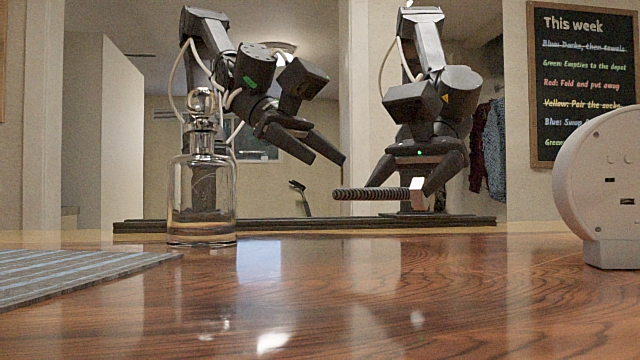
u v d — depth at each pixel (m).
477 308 0.291
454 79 0.635
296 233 0.831
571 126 1.739
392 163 0.663
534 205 1.718
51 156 1.492
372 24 1.635
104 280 0.381
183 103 5.329
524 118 1.720
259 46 0.690
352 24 1.612
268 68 0.661
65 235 0.798
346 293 0.338
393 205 1.631
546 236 0.742
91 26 3.048
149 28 3.109
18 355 0.206
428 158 0.627
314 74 0.638
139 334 0.240
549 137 1.723
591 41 1.763
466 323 0.258
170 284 0.372
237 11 2.837
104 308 0.293
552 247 0.597
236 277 0.403
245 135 10.833
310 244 0.656
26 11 1.446
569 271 0.418
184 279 0.394
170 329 0.249
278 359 0.204
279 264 0.476
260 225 0.887
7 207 1.432
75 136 2.223
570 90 1.742
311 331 0.246
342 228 0.913
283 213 5.481
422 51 0.812
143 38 3.311
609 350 0.209
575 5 1.749
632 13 1.790
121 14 2.852
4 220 1.430
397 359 0.203
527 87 1.725
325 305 0.302
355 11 1.615
